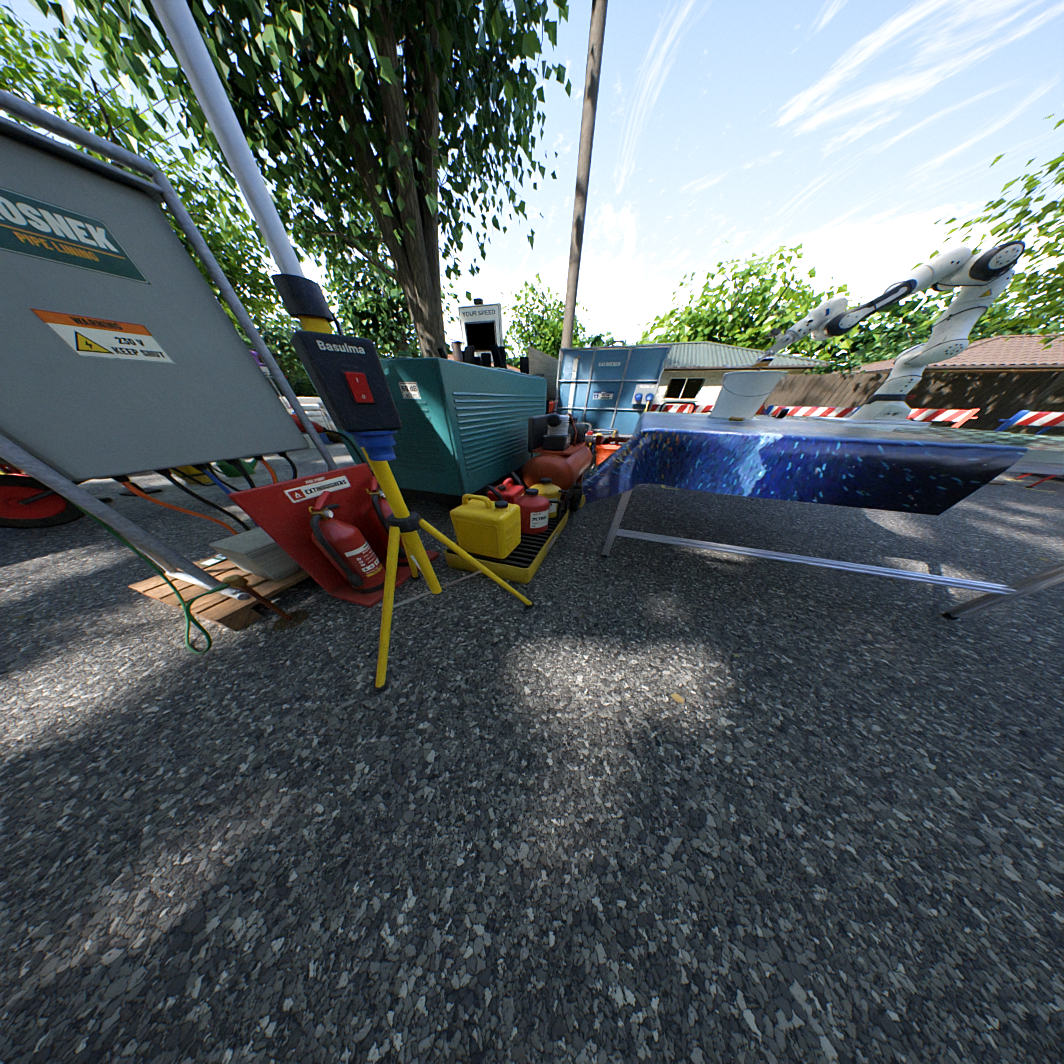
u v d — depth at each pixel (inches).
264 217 10.24
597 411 105.48
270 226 10.42
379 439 15.04
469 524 36.37
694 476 32.35
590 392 101.47
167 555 28.10
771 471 28.96
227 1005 12.51
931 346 42.27
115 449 24.11
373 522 36.31
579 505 70.47
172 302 24.64
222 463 88.37
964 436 31.00
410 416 43.86
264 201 10.04
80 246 20.21
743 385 50.71
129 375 23.69
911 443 24.43
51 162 18.54
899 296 39.04
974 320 39.83
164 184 21.96
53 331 20.20
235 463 33.42
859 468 26.38
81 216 19.94
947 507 26.32
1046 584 29.34
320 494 31.97
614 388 98.07
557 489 50.51
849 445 25.69
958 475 24.42
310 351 11.18
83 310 21.01
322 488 31.98
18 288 18.73
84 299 20.93
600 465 34.04
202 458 29.23
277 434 34.78
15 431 19.99
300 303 11.81
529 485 61.64
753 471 29.50
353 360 12.17
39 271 19.18
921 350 43.51
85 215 20.06
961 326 40.29
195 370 27.02
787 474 28.69
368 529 40.02
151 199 22.29
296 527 30.56
